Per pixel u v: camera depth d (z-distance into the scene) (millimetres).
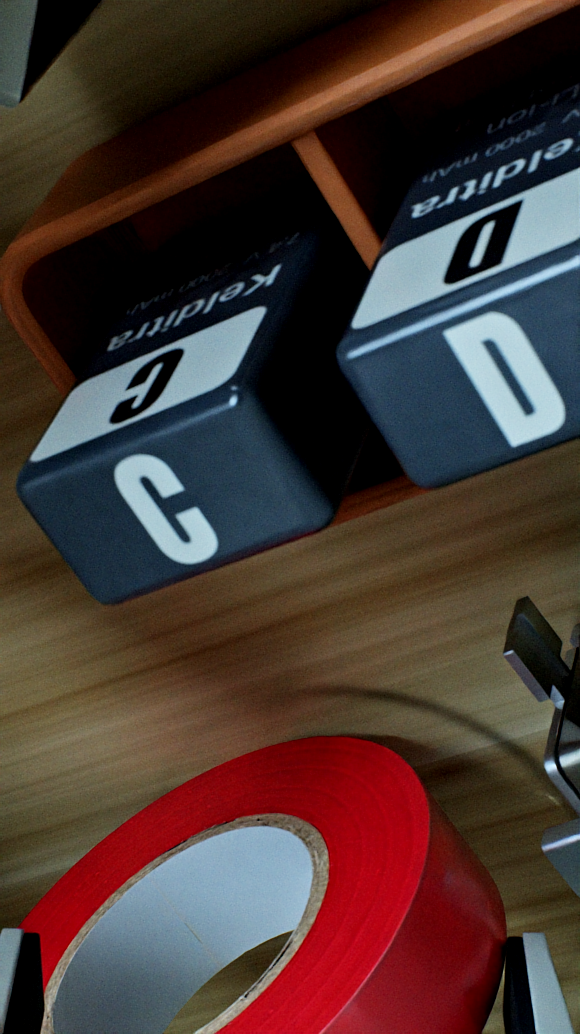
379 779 271
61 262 239
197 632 286
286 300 209
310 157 213
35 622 292
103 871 294
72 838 317
